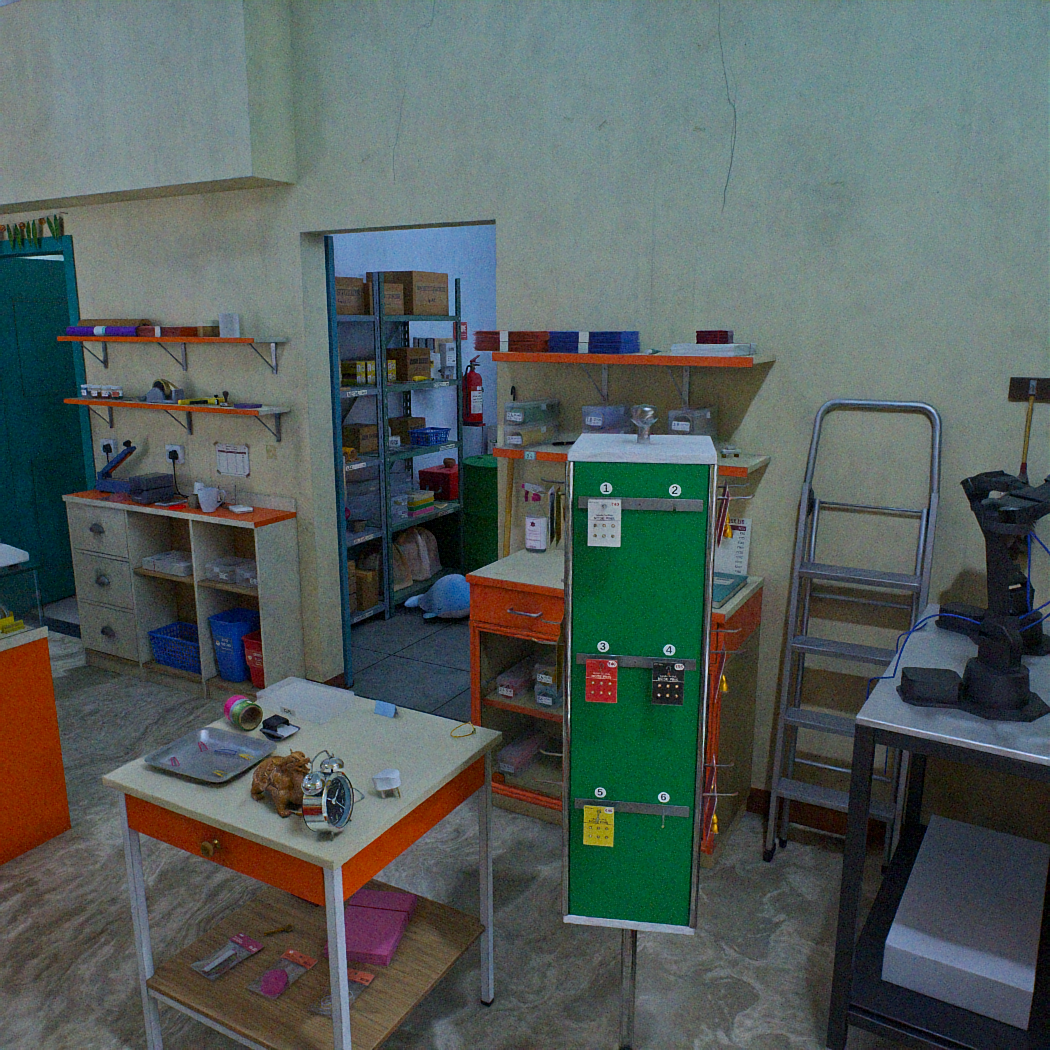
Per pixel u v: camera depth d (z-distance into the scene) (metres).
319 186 3.659
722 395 3.021
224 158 3.550
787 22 2.706
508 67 3.167
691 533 1.536
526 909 2.721
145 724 3.973
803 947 2.550
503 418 3.448
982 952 2.056
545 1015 2.301
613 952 2.533
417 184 3.436
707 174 2.907
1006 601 1.896
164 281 4.192
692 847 1.660
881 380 2.772
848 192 2.715
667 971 2.458
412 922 2.296
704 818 2.845
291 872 1.754
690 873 1.673
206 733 2.152
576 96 3.068
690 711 1.605
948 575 2.785
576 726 1.645
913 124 2.597
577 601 1.593
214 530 4.169
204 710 4.118
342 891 1.731
